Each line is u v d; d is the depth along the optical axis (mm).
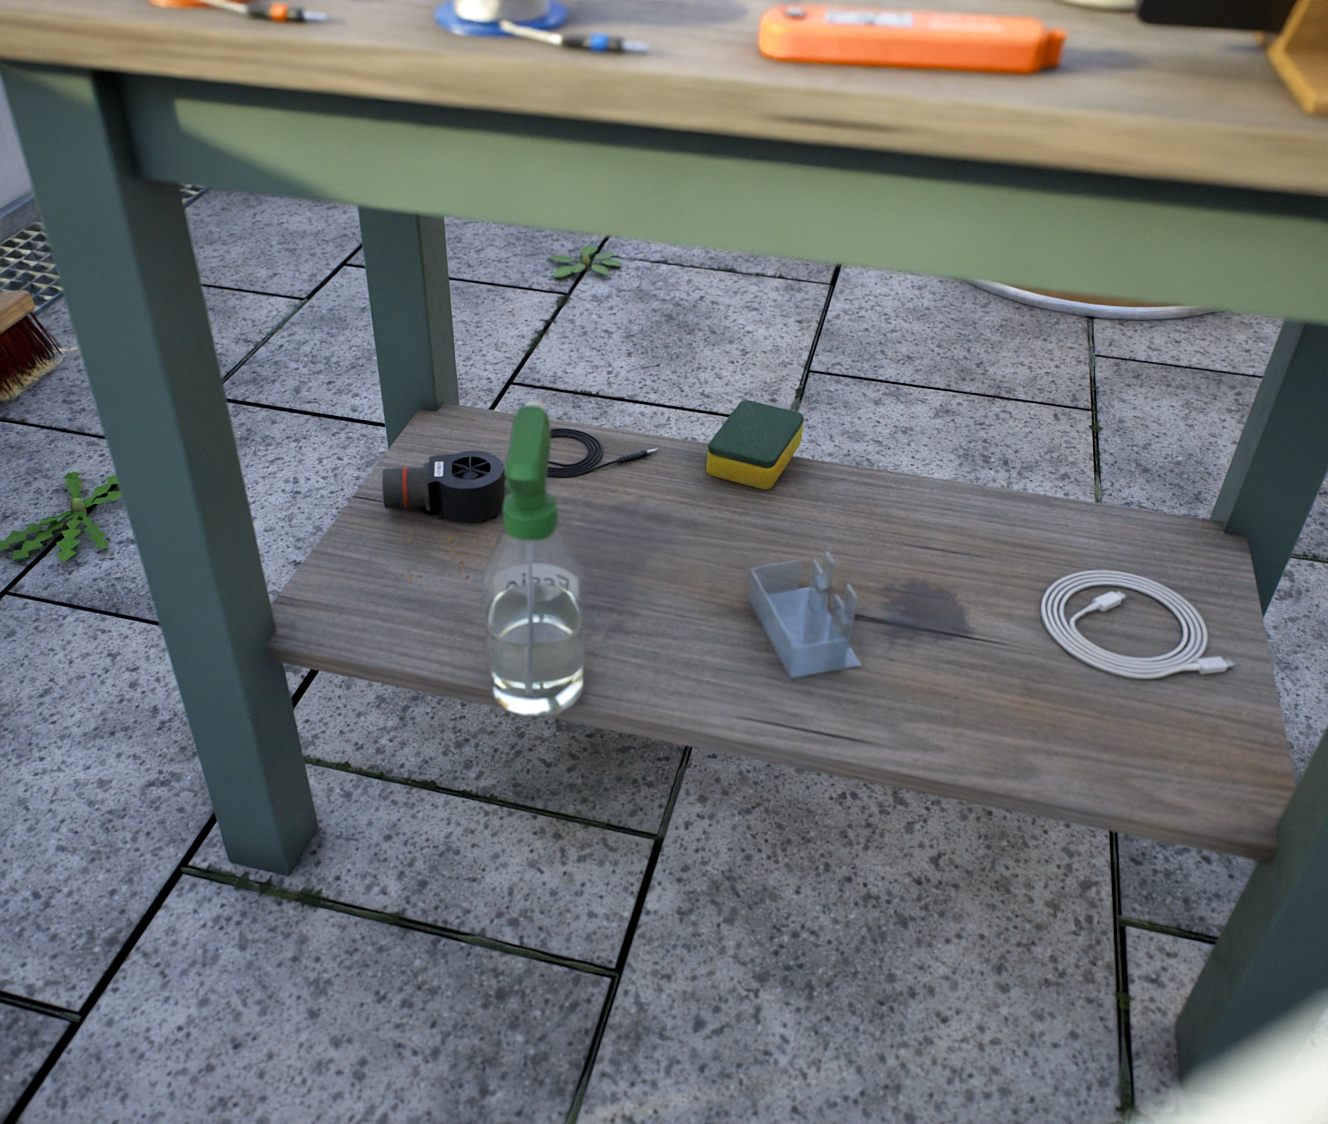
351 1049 973
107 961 1033
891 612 1016
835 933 1060
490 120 648
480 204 679
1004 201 604
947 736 908
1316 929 812
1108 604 1016
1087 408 1734
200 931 1056
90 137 696
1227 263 594
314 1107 936
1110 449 1649
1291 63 562
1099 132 538
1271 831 842
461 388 1757
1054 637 990
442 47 596
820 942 1053
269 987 1015
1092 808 856
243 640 943
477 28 611
